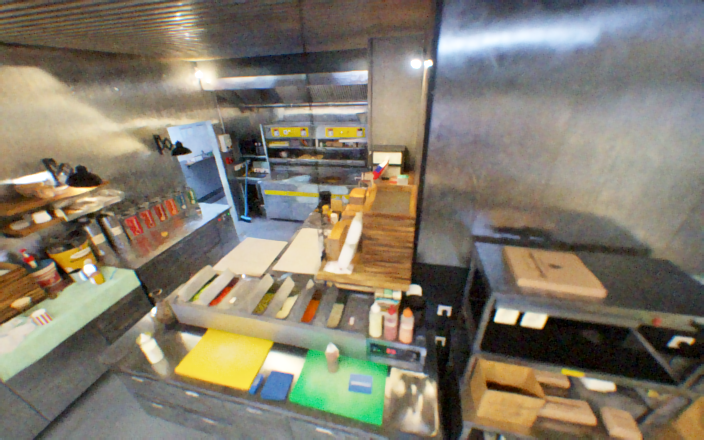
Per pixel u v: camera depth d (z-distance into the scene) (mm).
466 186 1337
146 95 3292
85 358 2225
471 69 1098
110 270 2547
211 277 2025
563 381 1409
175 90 3685
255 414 1539
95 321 2278
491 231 1422
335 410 1359
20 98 2243
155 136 3444
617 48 964
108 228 2820
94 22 1681
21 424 1869
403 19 1921
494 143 1212
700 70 941
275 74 3780
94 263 2648
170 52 3056
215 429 1833
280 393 1453
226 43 2616
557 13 957
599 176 1175
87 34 2004
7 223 2224
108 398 2305
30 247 2372
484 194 1335
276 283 1936
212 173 6141
